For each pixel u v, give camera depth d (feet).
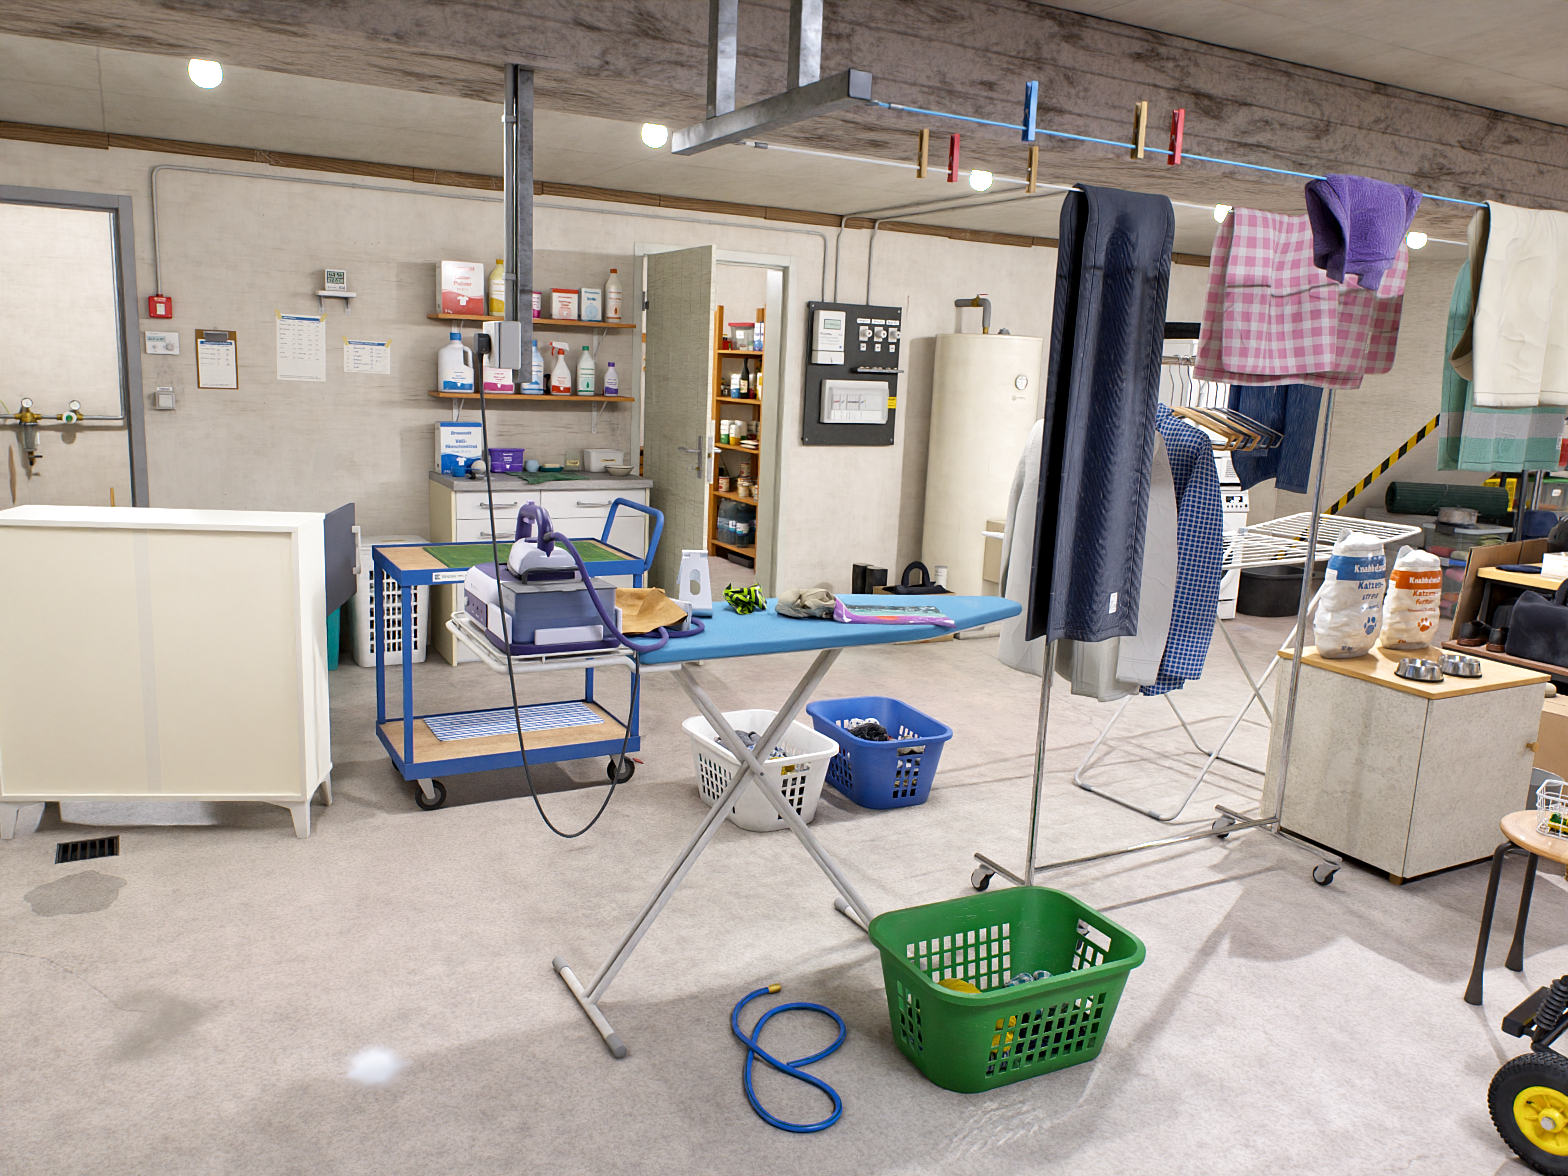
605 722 14.148
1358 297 7.673
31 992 8.929
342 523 13.071
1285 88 9.996
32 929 9.861
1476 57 9.622
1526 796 12.508
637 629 8.319
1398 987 9.892
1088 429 6.977
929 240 22.938
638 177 18.252
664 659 8.024
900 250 22.670
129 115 14.874
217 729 11.630
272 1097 7.821
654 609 8.643
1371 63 9.940
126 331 16.833
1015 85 8.706
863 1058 8.550
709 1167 7.332
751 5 7.633
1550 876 12.295
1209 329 7.383
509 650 7.456
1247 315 7.310
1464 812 11.998
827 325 21.779
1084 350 6.719
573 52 7.156
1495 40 9.131
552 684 17.720
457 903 10.648
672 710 16.690
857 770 13.252
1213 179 10.088
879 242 22.419
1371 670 12.140
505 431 19.697
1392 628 13.048
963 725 16.586
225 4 6.258
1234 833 13.083
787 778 12.439
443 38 6.796
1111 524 7.038
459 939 10.006
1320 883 11.816
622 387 20.525
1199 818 13.482
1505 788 12.282
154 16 6.348
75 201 16.262
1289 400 11.083
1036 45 8.728
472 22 6.854
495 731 13.604
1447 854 11.992
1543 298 6.755
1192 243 23.976
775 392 22.212
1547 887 12.019
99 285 26.468
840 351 22.035
